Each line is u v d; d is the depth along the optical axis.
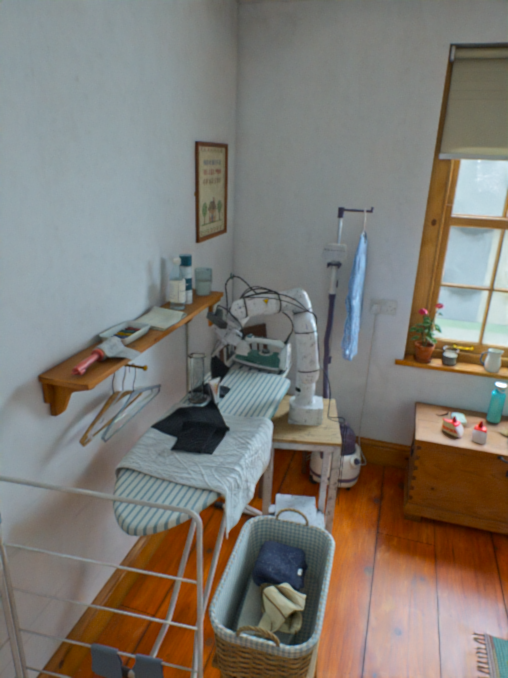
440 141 2.556
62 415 1.591
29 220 1.338
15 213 1.287
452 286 2.785
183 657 1.900
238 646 1.304
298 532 1.684
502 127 2.432
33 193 1.339
